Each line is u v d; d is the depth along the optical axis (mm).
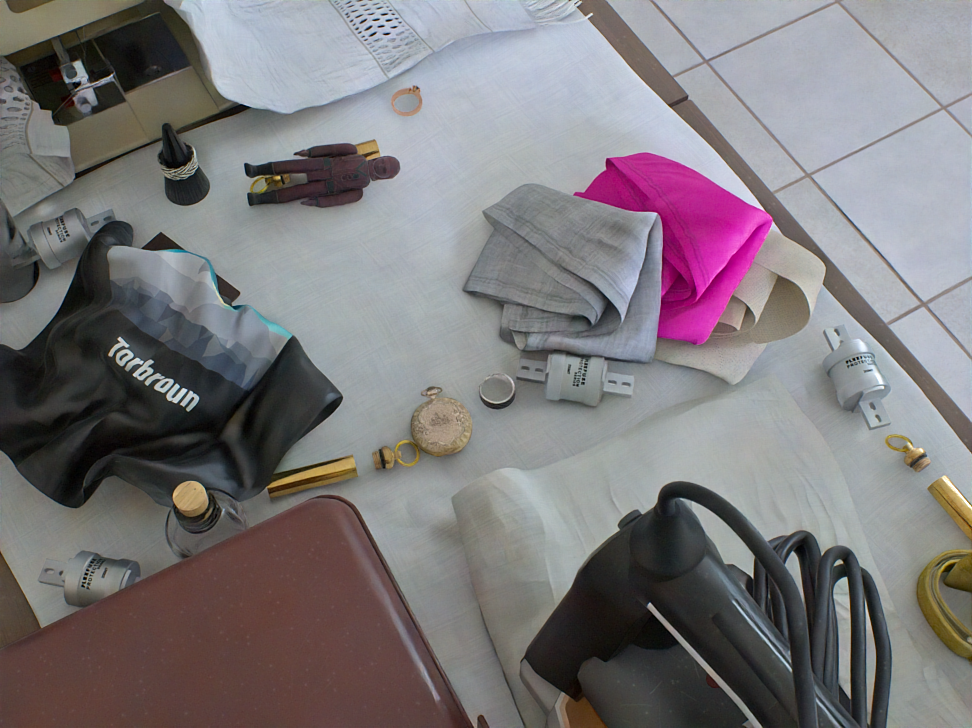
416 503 671
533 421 697
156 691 514
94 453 661
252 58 808
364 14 840
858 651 535
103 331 665
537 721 611
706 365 698
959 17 1879
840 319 729
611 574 511
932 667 622
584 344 686
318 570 540
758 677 468
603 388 686
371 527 665
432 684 518
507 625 629
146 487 651
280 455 660
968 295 1627
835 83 1813
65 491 653
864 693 523
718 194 726
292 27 841
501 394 705
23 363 691
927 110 1787
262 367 684
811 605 552
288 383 673
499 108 812
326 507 557
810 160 1741
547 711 591
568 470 675
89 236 737
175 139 732
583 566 521
